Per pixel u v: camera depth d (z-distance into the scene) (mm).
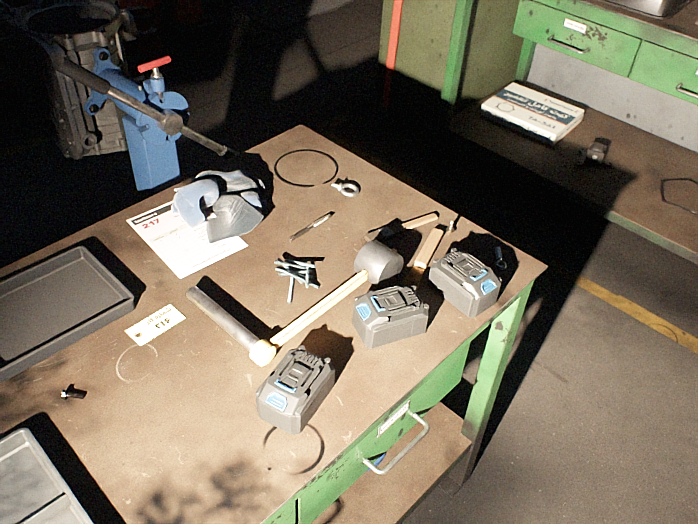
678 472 1893
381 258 1195
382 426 1113
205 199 1330
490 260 1309
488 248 1335
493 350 1452
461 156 3009
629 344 2234
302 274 1247
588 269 2496
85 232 1311
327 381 1025
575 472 1875
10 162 2808
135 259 1262
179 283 1221
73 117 1526
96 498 915
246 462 965
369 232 1353
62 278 1211
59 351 1095
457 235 1359
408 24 2817
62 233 2500
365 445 1100
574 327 2277
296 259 1284
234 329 1107
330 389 1057
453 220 1394
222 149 1574
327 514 1520
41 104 1597
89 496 917
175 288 1212
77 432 988
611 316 2324
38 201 2630
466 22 2475
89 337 1119
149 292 1201
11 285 1175
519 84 3068
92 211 2602
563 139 2740
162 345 1114
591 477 1867
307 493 1016
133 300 1149
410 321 1119
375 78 3506
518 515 1774
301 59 3622
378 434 1117
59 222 2545
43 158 2840
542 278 2448
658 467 1901
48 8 1580
